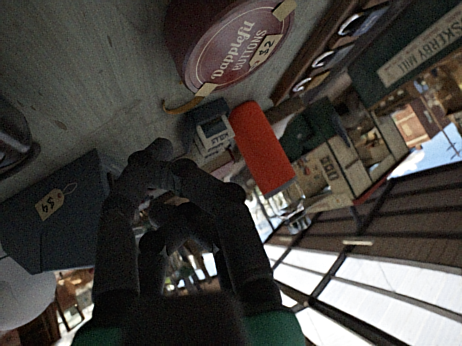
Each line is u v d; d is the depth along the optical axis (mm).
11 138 116
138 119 262
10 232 231
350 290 7199
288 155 6989
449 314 4395
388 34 3052
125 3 129
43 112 164
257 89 387
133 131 280
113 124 240
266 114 530
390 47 3101
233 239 103
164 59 197
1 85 127
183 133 370
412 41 2814
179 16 142
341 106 7058
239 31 151
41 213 237
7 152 118
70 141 218
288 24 174
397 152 5582
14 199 238
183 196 140
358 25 294
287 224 396
